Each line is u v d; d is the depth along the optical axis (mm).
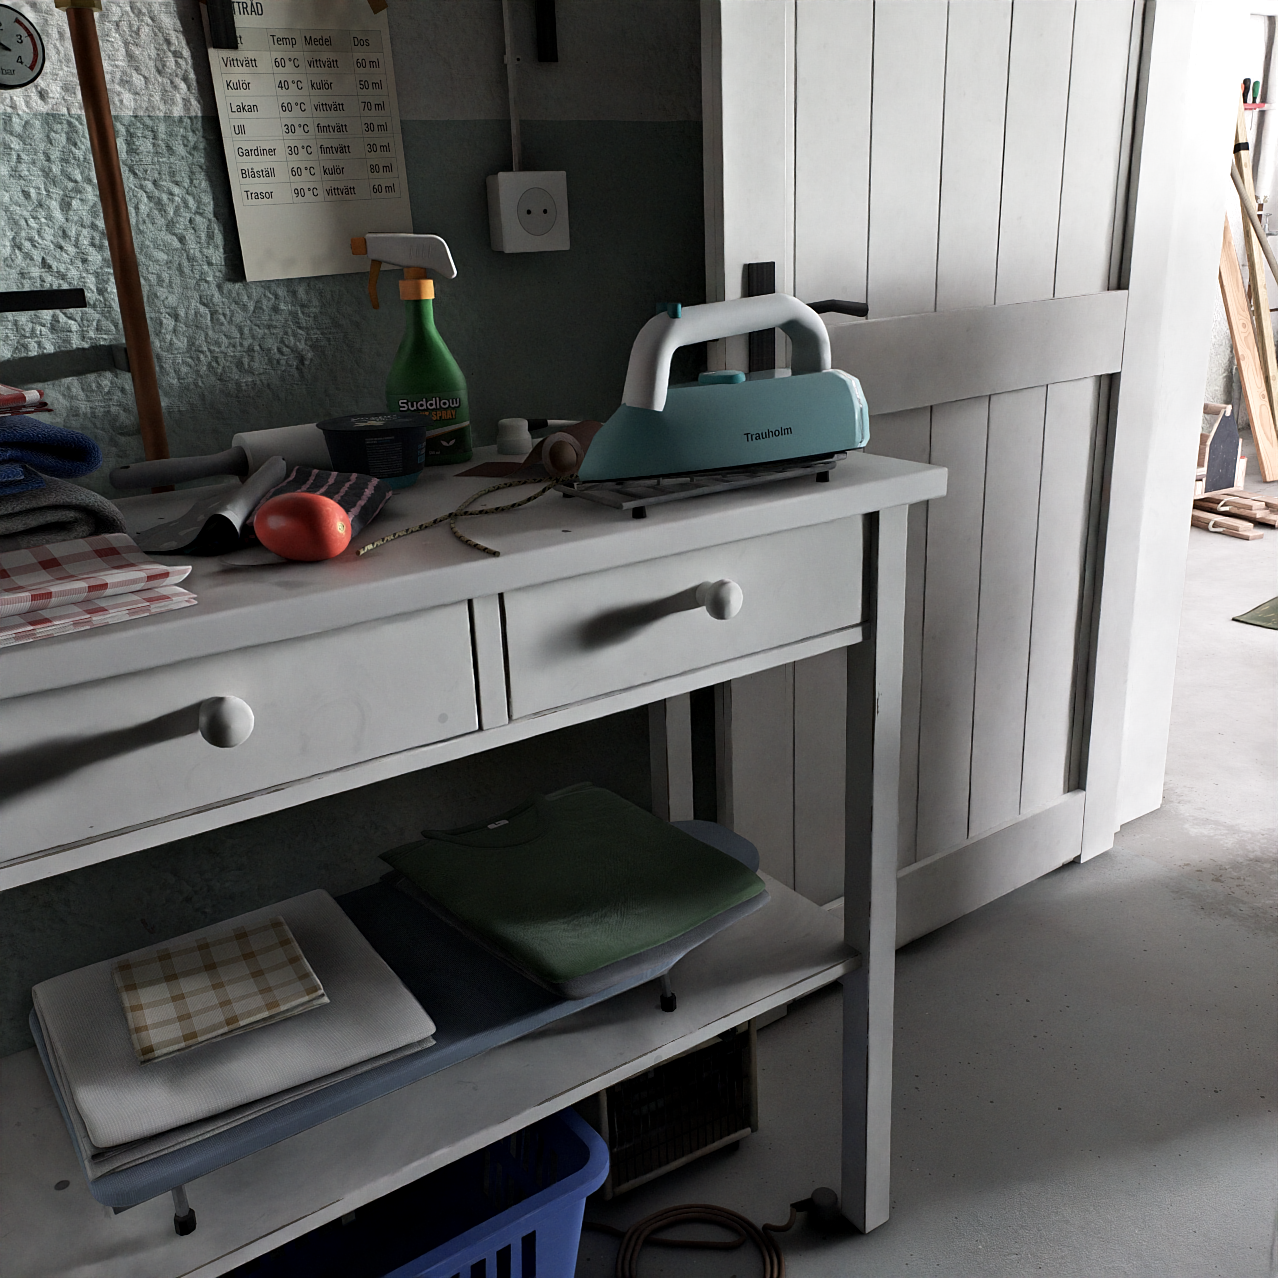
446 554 932
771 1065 1727
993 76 1631
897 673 1240
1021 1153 1553
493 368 1474
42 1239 1005
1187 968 1908
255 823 1444
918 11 1530
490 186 1398
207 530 985
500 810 1633
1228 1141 1564
